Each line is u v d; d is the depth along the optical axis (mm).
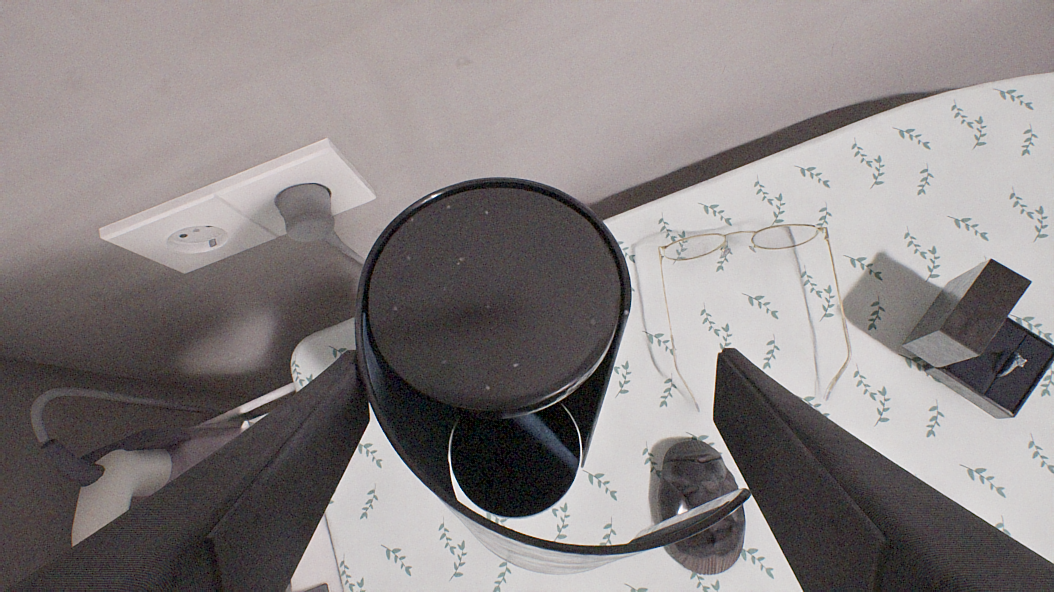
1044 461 461
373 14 328
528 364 138
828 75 576
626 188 662
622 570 483
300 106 374
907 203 523
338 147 424
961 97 539
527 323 143
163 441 474
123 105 328
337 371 136
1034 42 672
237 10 298
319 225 436
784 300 517
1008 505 457
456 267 151
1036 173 514
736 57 491
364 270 151
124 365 645
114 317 541
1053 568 70
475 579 497
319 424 119
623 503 495
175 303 555
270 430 108
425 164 481
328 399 124
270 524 97
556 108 471
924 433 477
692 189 555
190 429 500
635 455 503
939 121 537
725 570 473
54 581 71
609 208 698
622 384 519
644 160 611
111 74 307
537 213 158
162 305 550
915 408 482
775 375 503
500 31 372
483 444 288
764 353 509
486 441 289
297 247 535
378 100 393
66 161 351
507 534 121
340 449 131
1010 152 521
